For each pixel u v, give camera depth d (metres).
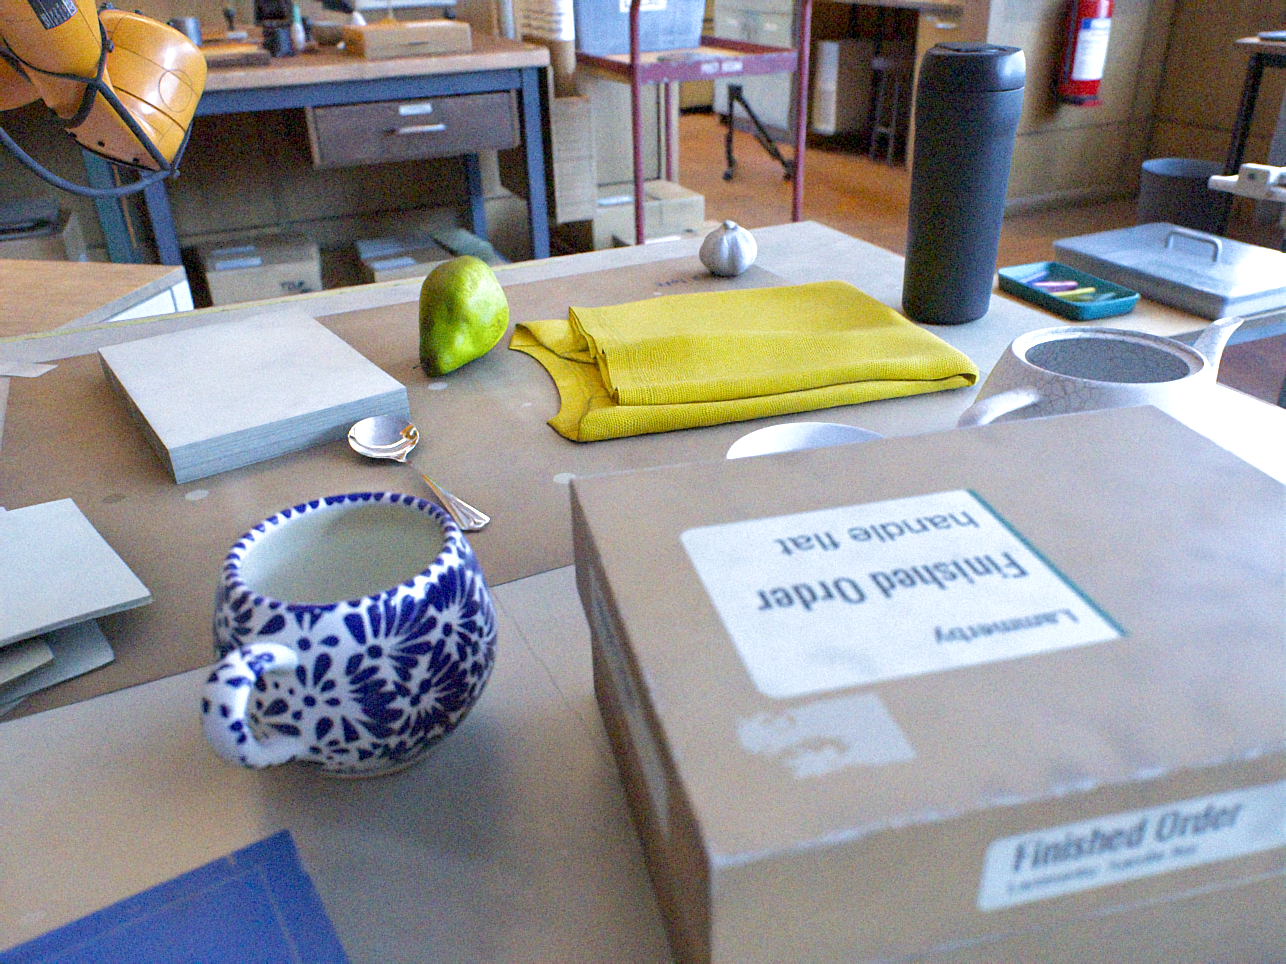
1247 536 0.344
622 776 0.385
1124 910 0.282
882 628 0.304
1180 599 0.313
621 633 0.315
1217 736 0.261
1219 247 1.604
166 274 1.235
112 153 0.825
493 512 0.572
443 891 0.348
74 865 0.361
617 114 3.292
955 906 0.257
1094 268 1.675
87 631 0.481
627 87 3.268
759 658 0.293
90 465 0.636
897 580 0.326
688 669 0.290
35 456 0.649
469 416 0.687
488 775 0.395
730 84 4.737
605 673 0.363
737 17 5.678
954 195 0.767
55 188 2.751
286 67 2.231
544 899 0.344
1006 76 0.727
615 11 2.752
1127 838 0.261
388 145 2.422
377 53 2.331
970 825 0.245
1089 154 4.155
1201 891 0.278
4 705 0.437
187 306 1.276
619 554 0.344
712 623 0.309
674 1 2.803
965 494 0.373
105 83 0.719
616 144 3.332
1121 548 0.339
